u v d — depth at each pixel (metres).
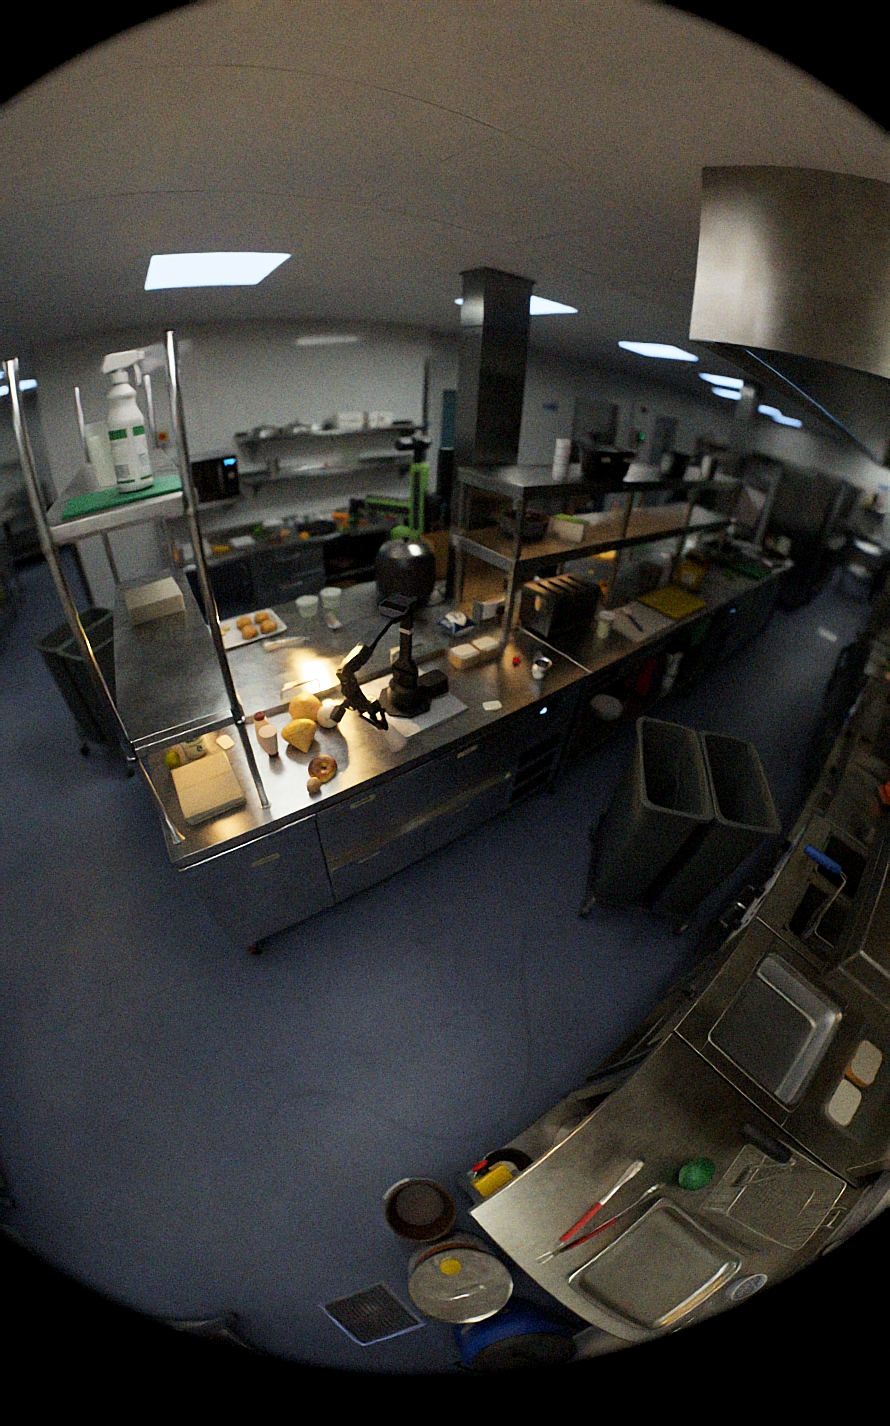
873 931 0.431
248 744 1.153
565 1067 1.317
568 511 2.566
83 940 1.565
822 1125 0.471
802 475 4.216
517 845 2.225
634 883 1.646
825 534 4.285
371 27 0.215
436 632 2.149
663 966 1.638
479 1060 1.359
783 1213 0.317
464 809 1.978
